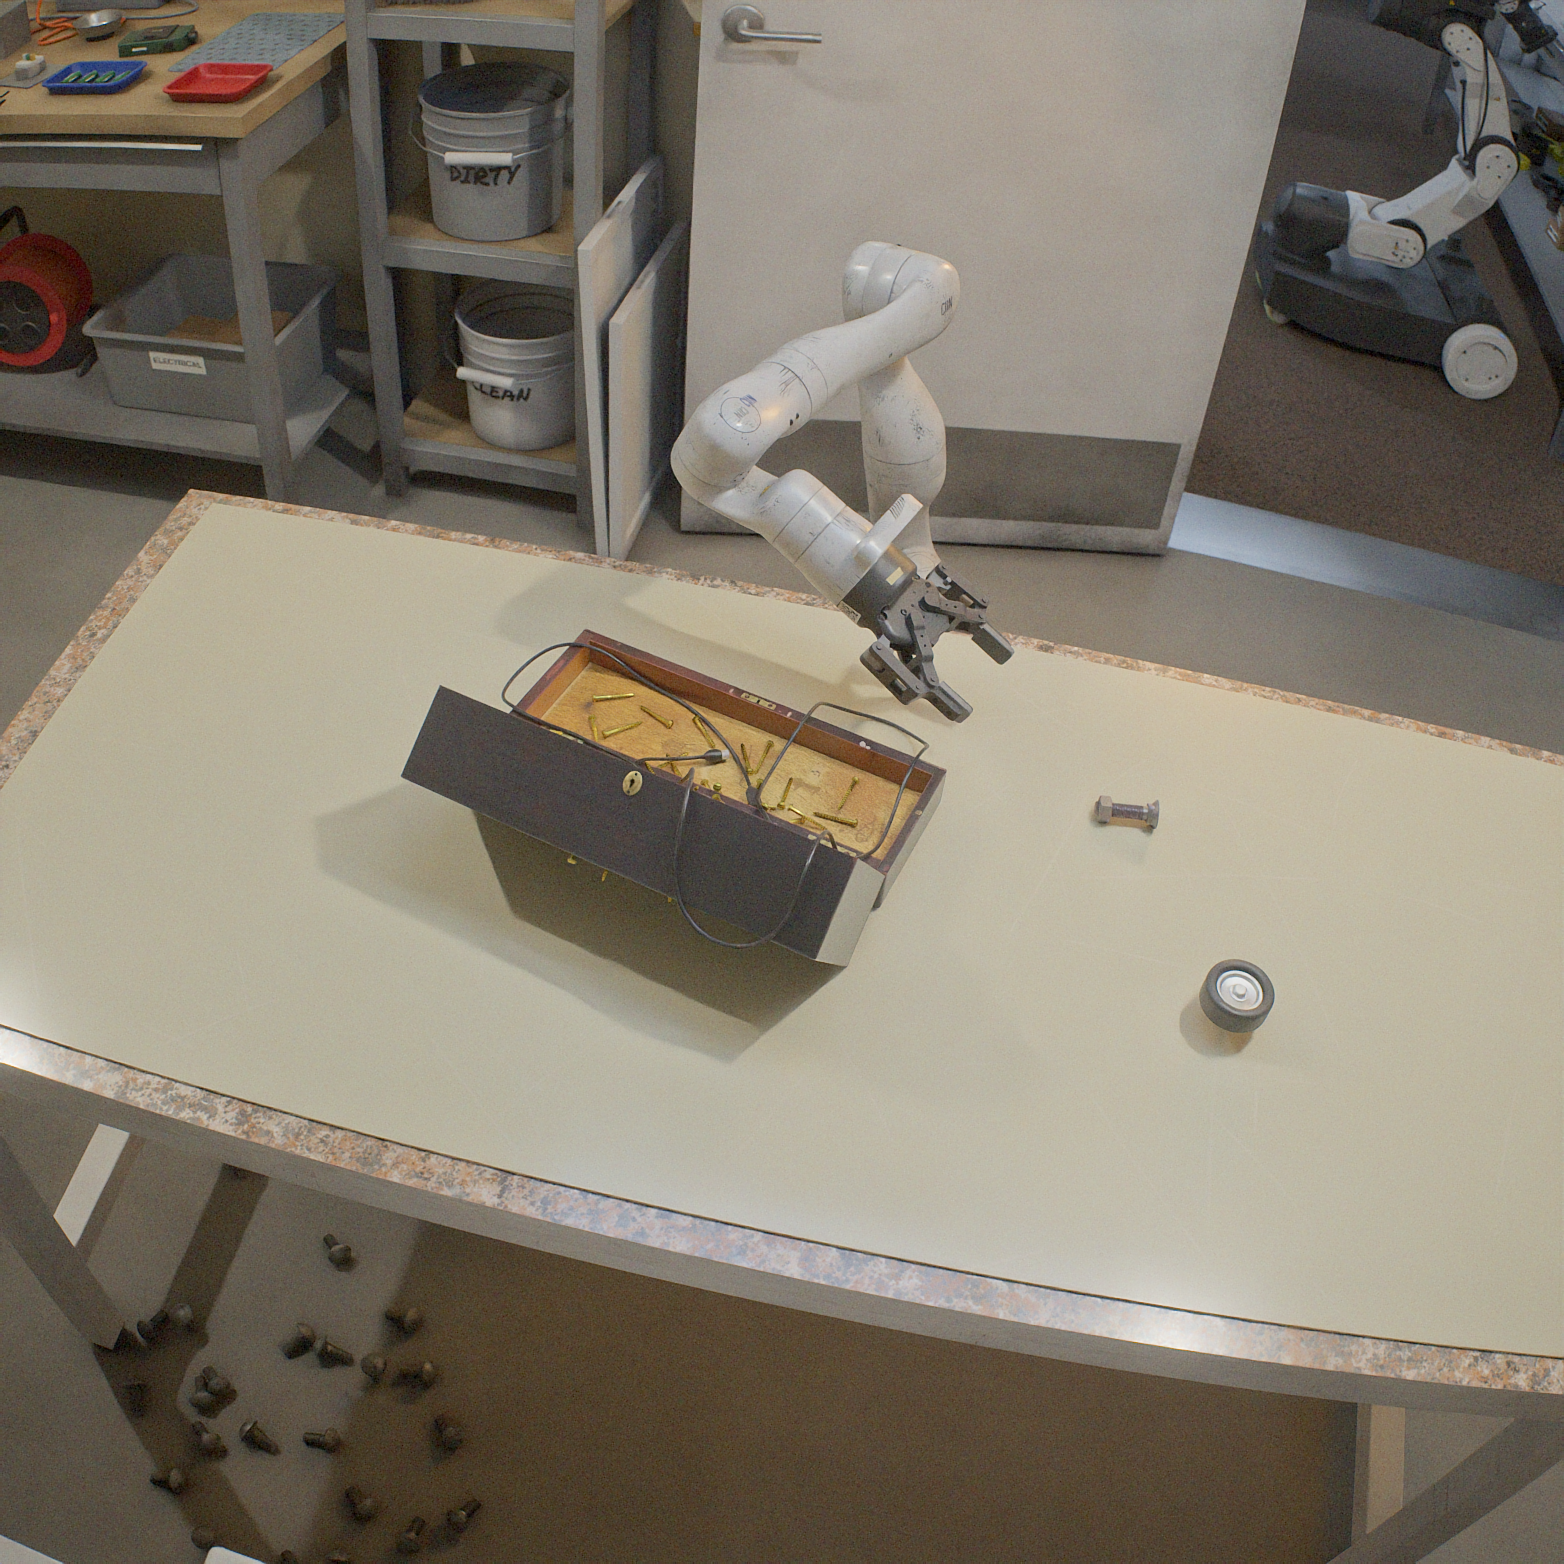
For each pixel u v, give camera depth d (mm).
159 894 1220
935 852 1322
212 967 1176
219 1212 1807
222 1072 1110
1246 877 1330
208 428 2626
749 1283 1064
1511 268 4139
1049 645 1530
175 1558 1491
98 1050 1110
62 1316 1677
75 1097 1104
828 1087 1151
